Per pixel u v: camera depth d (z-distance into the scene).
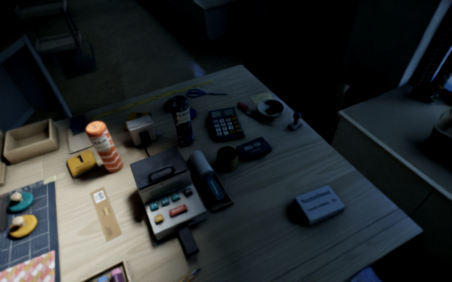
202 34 3.567
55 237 0.800
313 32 2.543
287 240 0.762
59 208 0.873
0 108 2.150
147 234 0.796
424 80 1.742
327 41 2.425
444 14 1.614
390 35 1.840
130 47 3.683
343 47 2.260
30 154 1.022
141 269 0.726
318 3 2.349
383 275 1.530
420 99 1.813
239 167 0.954
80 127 1.123
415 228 0.766
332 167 0.932
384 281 1.508
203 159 0.920
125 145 1.060
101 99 2.868
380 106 1.784
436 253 1.481
